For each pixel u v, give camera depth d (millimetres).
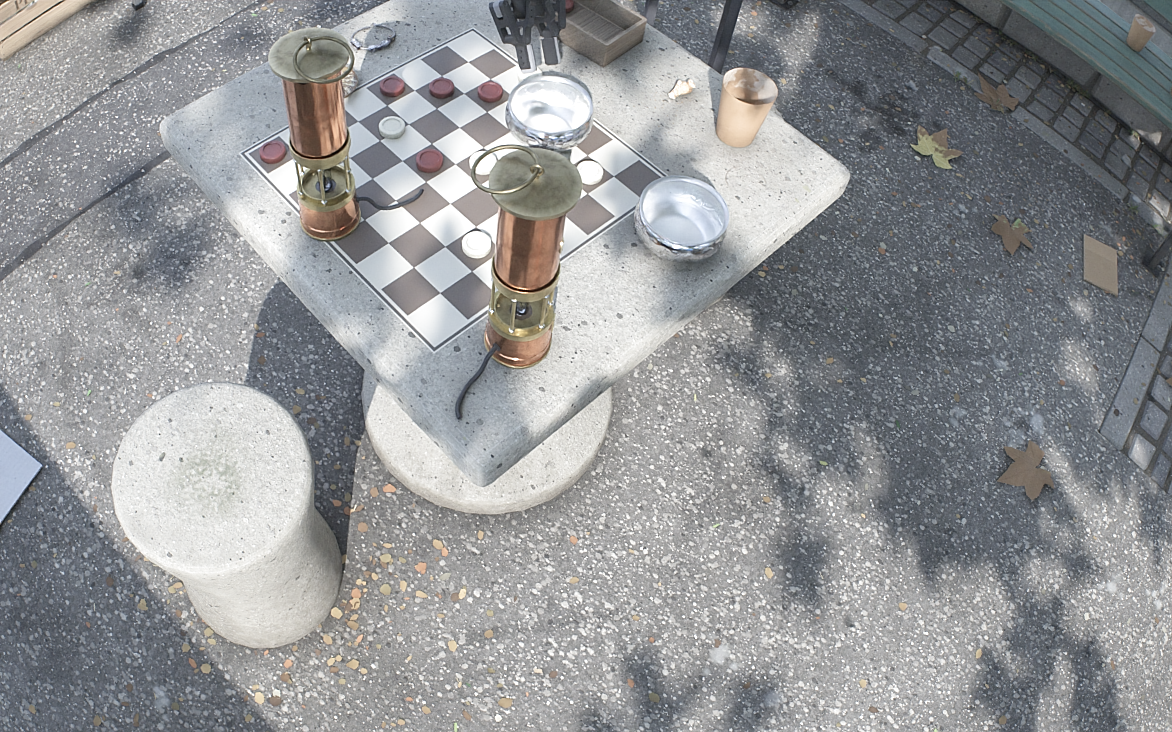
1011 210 2373
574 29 1340
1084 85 2745
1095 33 2192
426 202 1175
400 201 1172
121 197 2051
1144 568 1817
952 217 2323
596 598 1678
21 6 2206
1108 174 2541
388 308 1082
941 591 1751
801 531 1795
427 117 1259
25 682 1423
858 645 1675
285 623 1494
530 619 1642
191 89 2267
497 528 1730
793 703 1603
